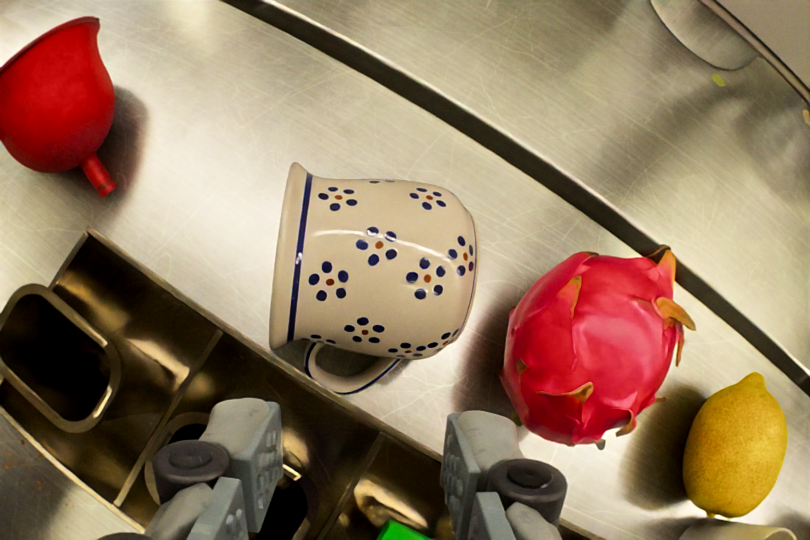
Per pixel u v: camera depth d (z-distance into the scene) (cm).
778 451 24.6
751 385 28.2
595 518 28.8
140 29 30.1
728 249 35.8
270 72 31.2
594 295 23.1
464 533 8.4
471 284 22.4
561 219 32.9
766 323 35.2
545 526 6.7
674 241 34.6
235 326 27.3
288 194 20.3
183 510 6.1
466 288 22.1
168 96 29.4
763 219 37.6
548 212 32.8
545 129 34.3
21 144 21.2
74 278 21.5
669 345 23.1
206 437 8.2
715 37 37.4
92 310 25.0
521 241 31.9
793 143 41.6
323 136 30.9
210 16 31.3
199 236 28.0
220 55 30.8
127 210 27.4
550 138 34.2
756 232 37.0
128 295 26.0
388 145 31.6
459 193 31.8
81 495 23.2
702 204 36.1
